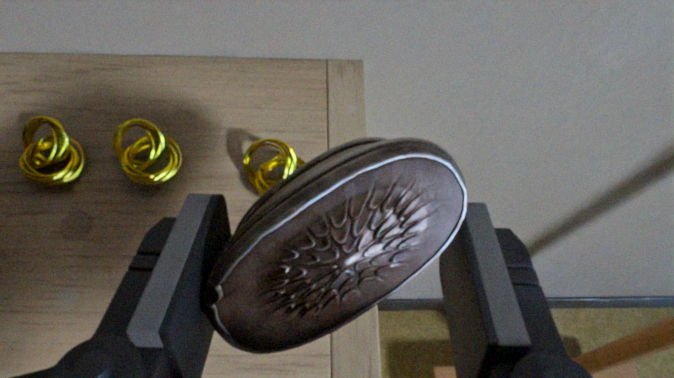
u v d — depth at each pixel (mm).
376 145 91
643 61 244
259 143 194
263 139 194
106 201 195
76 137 206
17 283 179
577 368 69
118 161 203
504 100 272
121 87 218
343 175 85
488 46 231
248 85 223
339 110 220
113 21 211
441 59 239
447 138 308
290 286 83
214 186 200
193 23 213
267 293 85
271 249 85
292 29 218
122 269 184
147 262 91
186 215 96
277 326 87
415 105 274
